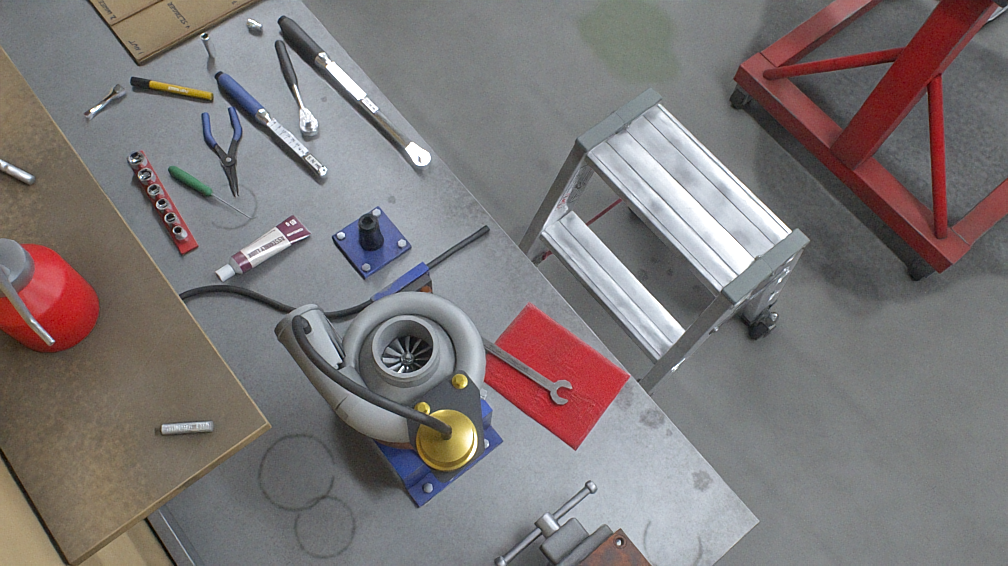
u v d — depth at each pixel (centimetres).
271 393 121.7
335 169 137.0
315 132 138.5
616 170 157.3
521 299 129.9
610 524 117.3
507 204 238.6
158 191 131.7
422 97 251.2
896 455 216.5
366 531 114.9
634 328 169.0
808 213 243.5
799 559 204.6
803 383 222.7
